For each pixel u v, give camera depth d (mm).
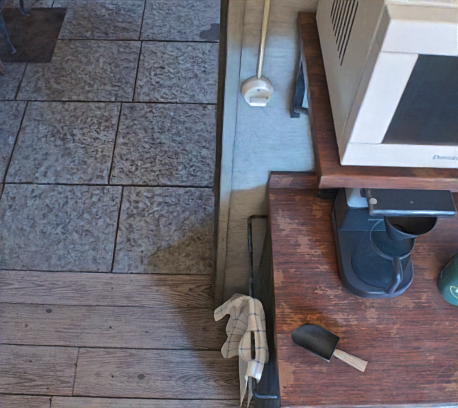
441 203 1004
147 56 2977
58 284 2146
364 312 1183
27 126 2634
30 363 1951
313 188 1372
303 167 1325
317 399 1067
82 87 2812
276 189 1371
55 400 1877
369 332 1156
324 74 831
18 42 3006
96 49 2996
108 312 2088
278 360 1112
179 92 2819
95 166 2506
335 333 1151
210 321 2087
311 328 1140
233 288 1957
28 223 2307
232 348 1503
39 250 2232
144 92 2809
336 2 735
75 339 2016
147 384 1932
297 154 1280
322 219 1323
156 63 2946
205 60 2977
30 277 2157
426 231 1002
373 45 563
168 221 2349
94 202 2387
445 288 1190
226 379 1957
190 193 2442
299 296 1200
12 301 2091
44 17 3149
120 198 2413
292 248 1272
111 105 2741
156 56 2980
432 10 519
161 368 1969
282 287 1211
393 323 1170
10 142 2570
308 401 1064
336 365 1110
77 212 2352
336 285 1219
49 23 3117
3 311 2065
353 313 1181
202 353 2011
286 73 1057
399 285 1182
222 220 1518
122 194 2434
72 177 2462
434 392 1082
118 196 2412
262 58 1012
